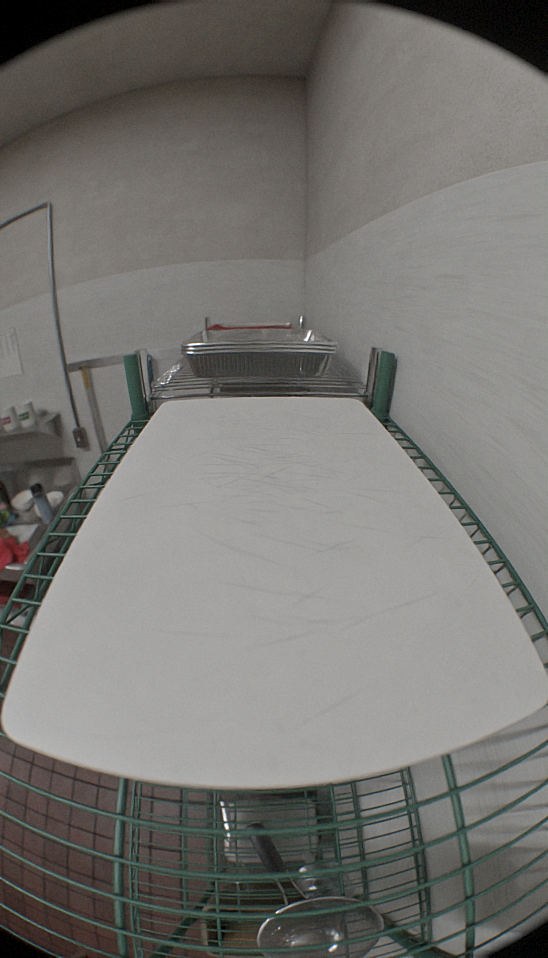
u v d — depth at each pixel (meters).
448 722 0.105
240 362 0.595
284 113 0.637
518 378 0.213
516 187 0.115
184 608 0.164
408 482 0.270
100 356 1.345
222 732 0.110
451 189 0.203
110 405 1.509
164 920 0.381
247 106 0.603
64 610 0.155
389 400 0.518
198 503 0.243
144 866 0.066
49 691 0.113
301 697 0.124
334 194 0.619
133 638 0.146
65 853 0.602
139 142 0.682
